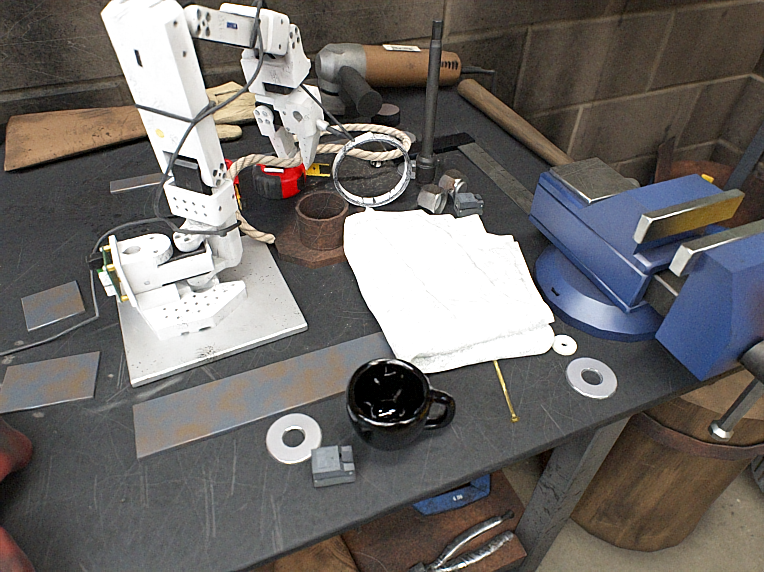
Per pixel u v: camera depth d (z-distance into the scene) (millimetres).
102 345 486
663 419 914
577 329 510
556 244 549
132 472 397
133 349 470
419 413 374
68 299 524
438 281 508
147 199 657
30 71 826
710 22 1301
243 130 791
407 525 988
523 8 1083
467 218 619
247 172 706
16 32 788
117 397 445
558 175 531
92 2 799
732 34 1356
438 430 428
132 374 450
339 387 449
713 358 402
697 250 384
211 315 481
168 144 428
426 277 510
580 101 1306
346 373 460
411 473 400
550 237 556
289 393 443
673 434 913
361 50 798
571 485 762
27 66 820
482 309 468
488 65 1138
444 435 424
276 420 428
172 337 481
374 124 806
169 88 384
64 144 707
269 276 543
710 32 1323
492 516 1003
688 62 1361
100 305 523
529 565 995
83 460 404
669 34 1276
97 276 553
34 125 736
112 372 464
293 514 376
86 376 456
